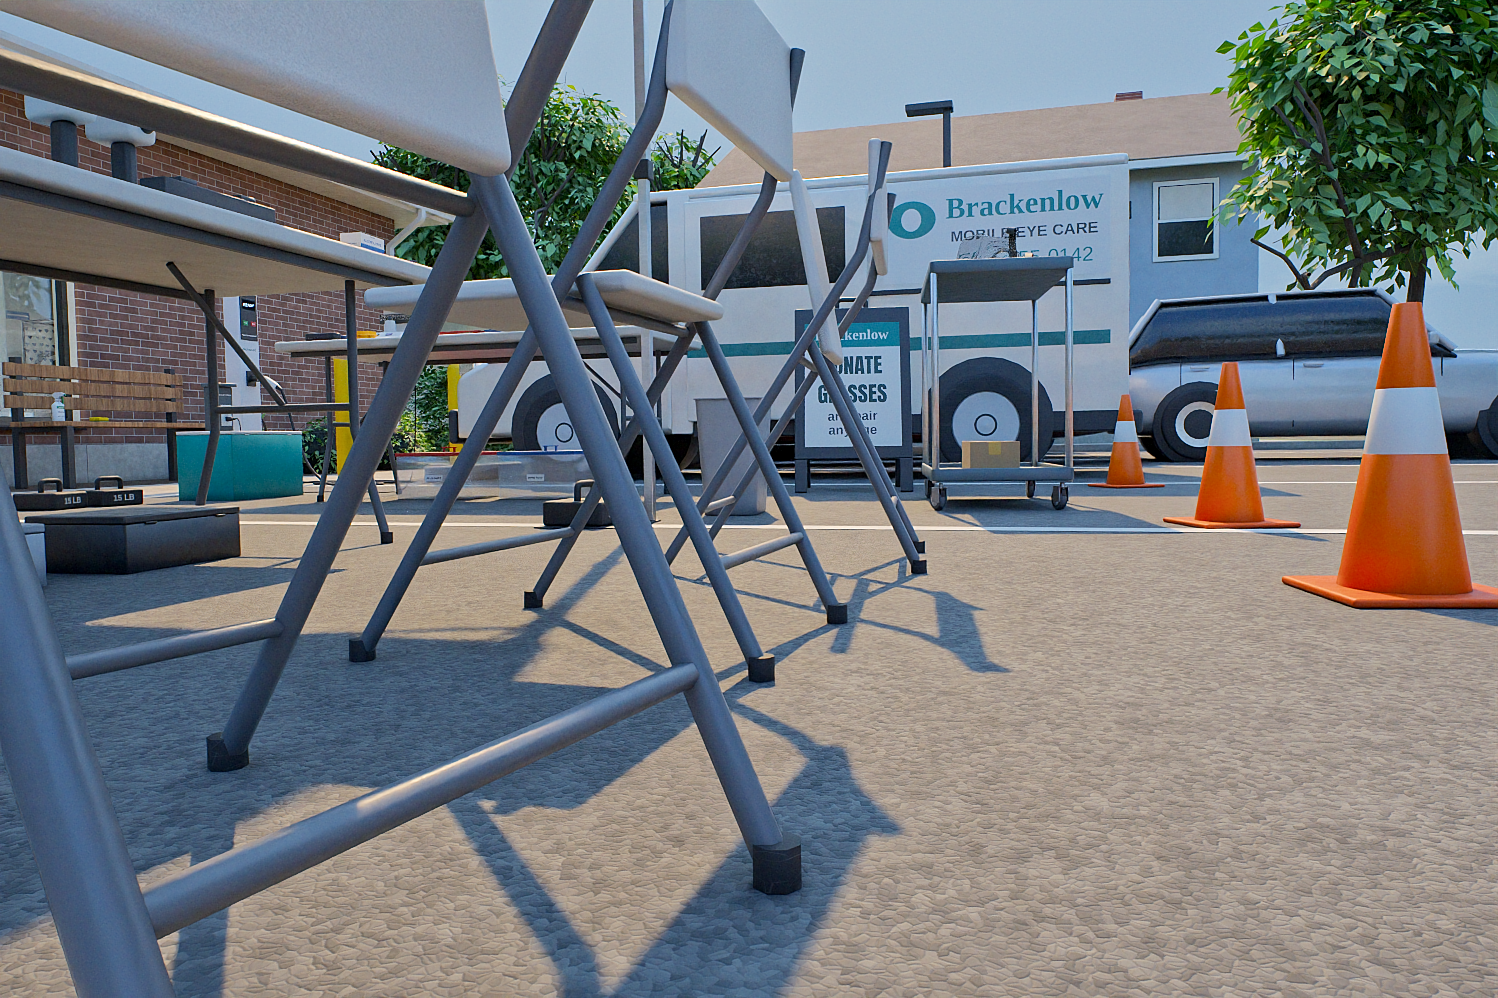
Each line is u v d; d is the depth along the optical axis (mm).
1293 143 11920
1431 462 1517
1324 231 10895
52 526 2125
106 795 296
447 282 693
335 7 505
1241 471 2768
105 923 281
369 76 518
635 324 1318
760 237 6296
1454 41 11482
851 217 6144
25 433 7686
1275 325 8838
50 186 1697
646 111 1064
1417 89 11043
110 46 412
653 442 1106
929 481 4263
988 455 3752
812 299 1957
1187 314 9076
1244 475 2768
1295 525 2717
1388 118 11498
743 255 6330
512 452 4701
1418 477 1517
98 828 288
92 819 288
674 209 6499
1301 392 8748
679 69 1051
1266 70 11064
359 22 518
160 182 2219
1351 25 10372
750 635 1087
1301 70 11236
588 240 1094
